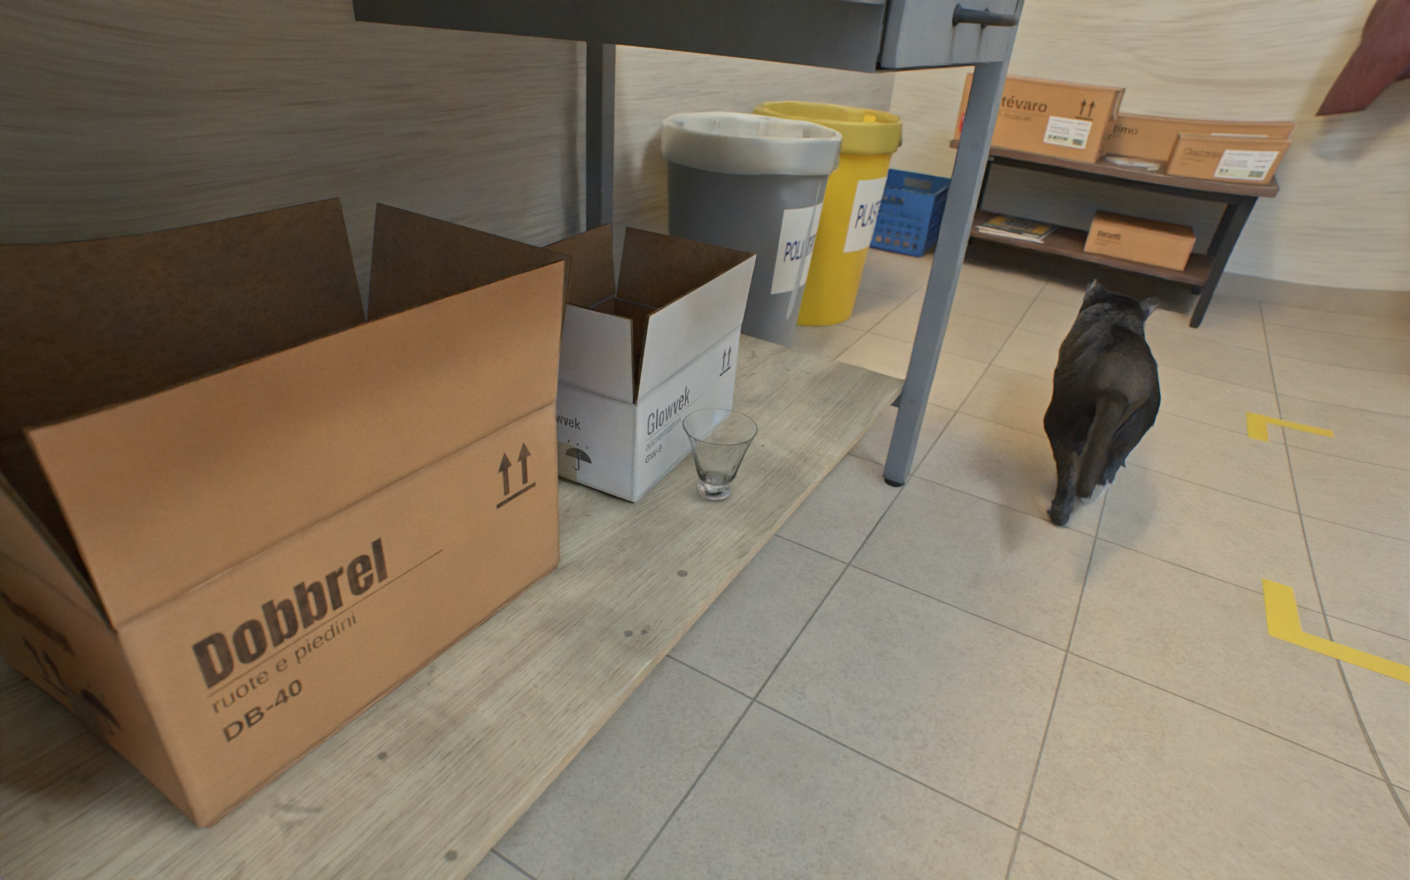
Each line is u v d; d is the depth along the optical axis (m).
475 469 0.685
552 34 0.819
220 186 0.950
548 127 1.420
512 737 0.659
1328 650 1.117
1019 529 1.330
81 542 0.420
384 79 1.098
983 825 0.835
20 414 0.629
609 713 0.700
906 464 1.387
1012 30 1.030
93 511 0.418
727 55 0.730
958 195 1.154
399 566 0.646
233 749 0.561
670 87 1.706
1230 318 2.432
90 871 0.547
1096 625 1.128
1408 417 1.834
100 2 0.819
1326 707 1.023
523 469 0.744
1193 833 0.843
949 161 2.951
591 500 0.970
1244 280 2.601
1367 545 1.360
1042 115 2.281
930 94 2.886
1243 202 2.133
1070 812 0.854
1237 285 2.617
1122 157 2.436
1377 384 2.006
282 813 0.581
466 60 1.211
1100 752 0.928
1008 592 1.182
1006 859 0.801
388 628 0.660
